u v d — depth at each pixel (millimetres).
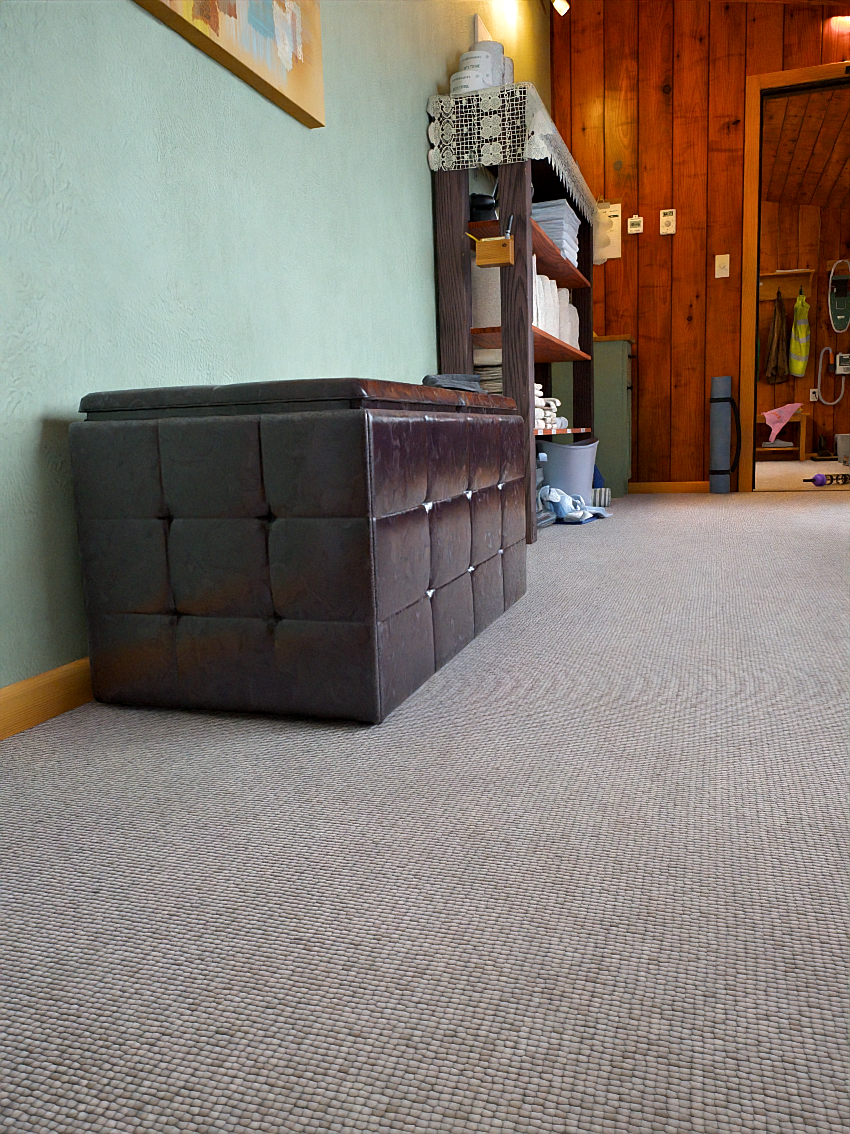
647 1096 495
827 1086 497
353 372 2262
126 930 683
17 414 1177
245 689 1173
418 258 2738
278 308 1872
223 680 1180
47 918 704
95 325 1322
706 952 628
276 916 695
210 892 736
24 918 705
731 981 594
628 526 3353
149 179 1443
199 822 872
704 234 4695
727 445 4699
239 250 1716
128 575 1202
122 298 1382
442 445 1340
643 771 962
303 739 1102
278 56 1772
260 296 1798
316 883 744
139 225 1420
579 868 754
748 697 1209
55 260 1241
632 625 1673
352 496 1083
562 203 3585
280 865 778
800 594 1916
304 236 1983
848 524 3169
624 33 4665
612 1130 472
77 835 852
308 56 1900
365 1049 541
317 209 2045
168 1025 569
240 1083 516
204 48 1573
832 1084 499
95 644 1238
